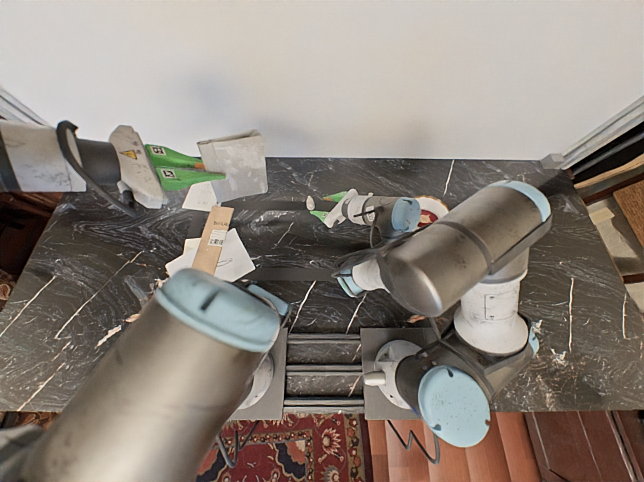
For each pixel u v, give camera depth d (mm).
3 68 452
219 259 576
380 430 1059
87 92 504
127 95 511
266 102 530
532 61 441
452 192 666
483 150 679
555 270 576
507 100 522
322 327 517
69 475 77
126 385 87
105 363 96
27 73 462
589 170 1032
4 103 498
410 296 194
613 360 496
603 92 500
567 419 832
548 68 453
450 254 181
